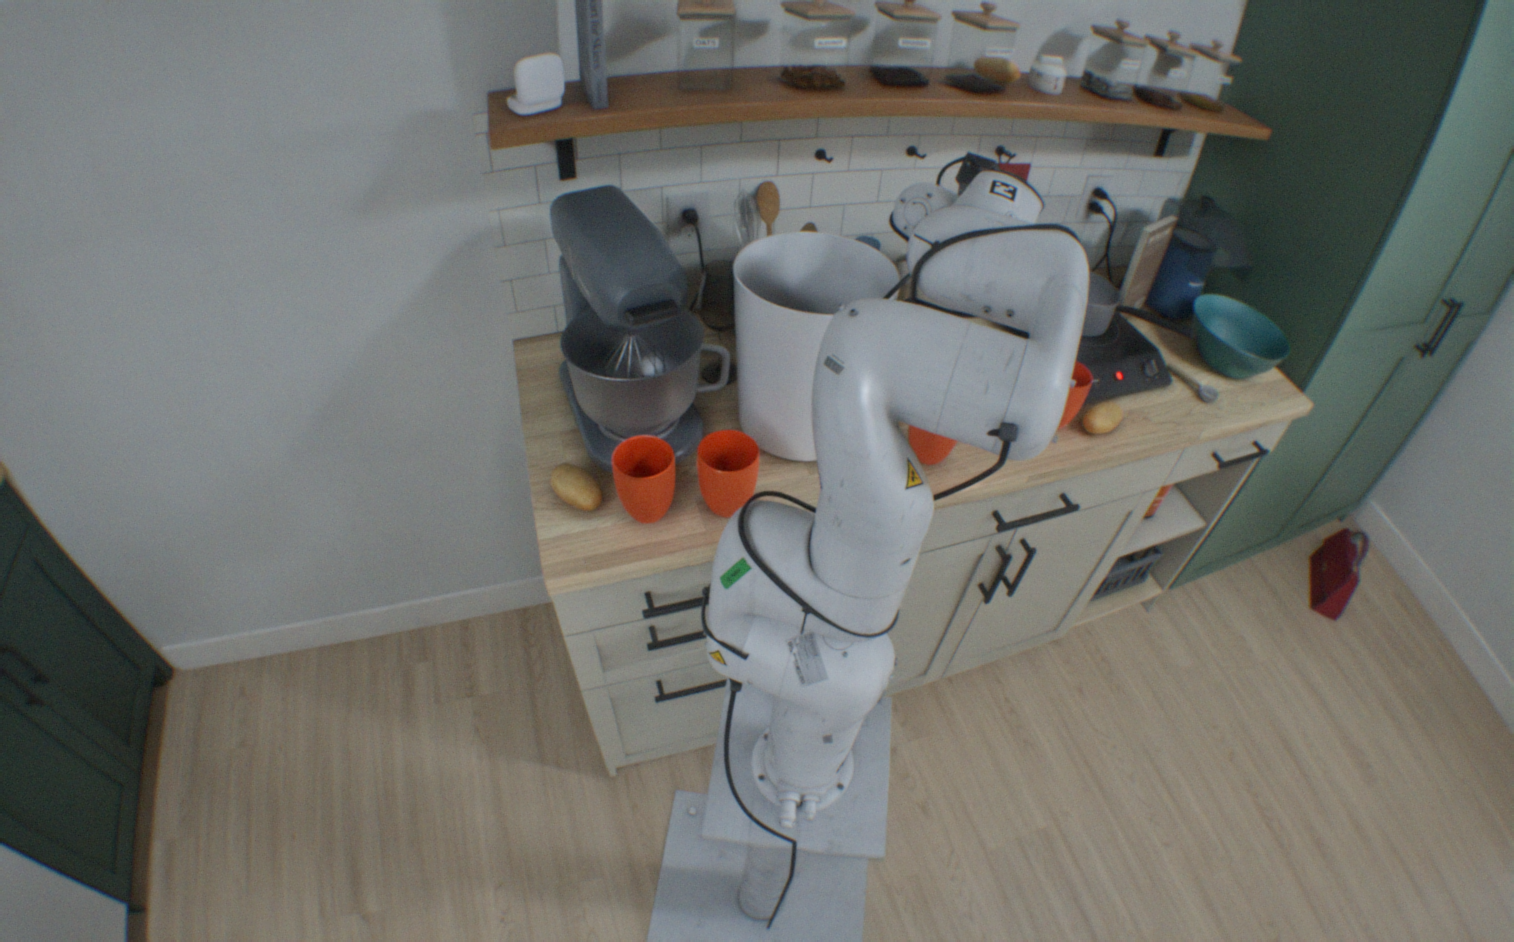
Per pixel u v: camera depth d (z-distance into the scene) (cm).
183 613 165.9
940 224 51.7
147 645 167.9
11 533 117.0
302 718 174.5
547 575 102.8
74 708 127.4
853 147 132.4
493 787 166.8
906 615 149.5
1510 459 164.7
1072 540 149.9
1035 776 171.8
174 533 146.9
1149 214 165.0
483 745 174.5
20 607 116.5
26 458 117.1
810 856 157.2
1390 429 185.2
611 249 96.3
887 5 103.0
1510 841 137.4
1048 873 153.5
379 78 98.3
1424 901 132.0
